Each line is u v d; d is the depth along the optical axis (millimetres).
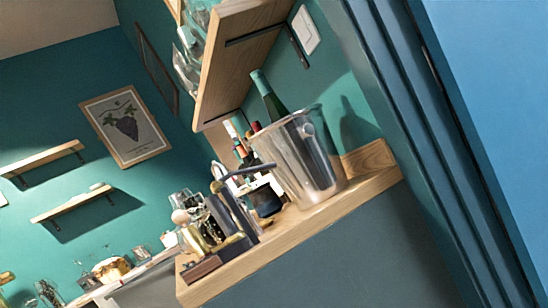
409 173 832
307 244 771
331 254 794
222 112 1509
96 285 2558
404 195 876
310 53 910
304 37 879
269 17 859
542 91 865
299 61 981
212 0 1219
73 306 2246
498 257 868
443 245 877
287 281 753
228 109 1512
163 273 1796
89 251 2743
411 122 776
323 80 937
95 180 2760
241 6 763
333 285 796
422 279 898
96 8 2521
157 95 2938
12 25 2284
